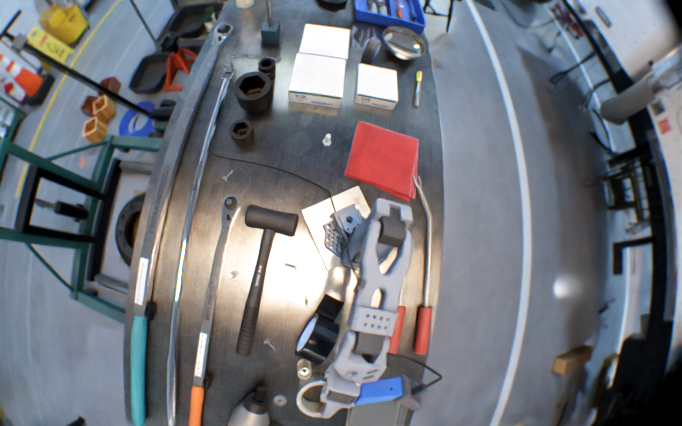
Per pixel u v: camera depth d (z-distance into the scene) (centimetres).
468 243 136.4
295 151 58.1
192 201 52.3
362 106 61.7
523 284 128.7
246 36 68.0
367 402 22.6
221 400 43.4
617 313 112.9
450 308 126.5
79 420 90.8
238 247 52.5
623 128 181.7
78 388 102.6
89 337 115.2
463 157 151.0
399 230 28.0
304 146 58.5
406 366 46.0
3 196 137.3
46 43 142.0
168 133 59.1
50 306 117.5
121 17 191.0
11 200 136.7
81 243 112.1
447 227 138.9
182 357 45.7
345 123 60.2
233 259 51.8
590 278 126.6
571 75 192.4
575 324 116.8
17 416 75.8
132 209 130.7
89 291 117.1
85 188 109.4
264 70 58.5
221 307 49.1
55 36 157.4
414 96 62.3
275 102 61.5
